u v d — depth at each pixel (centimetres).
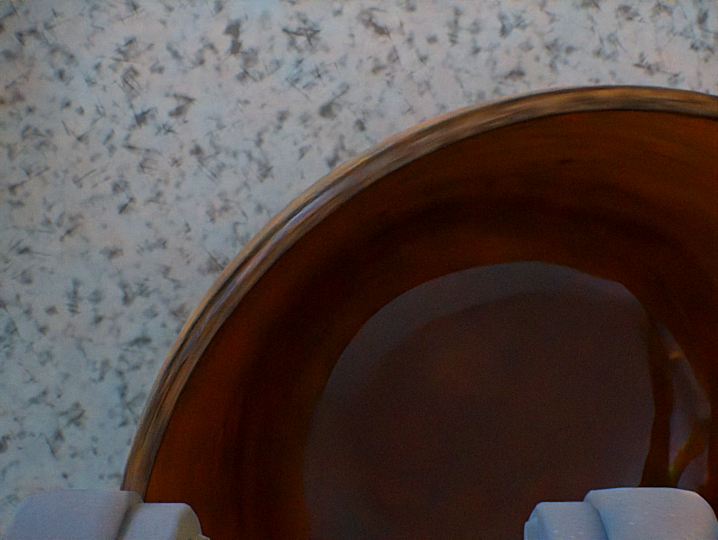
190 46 25.0
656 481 26.4
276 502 24.8
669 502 9.7
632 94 19.4
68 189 25.2
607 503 9.7
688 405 26.0
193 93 25.2
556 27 26.2
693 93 19.7
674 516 9.5
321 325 24.4
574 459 26.4
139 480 19.2
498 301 25.4
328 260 23.2
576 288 25.5
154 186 25.4
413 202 23.1
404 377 25.4
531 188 23.7
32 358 25.7
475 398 25.9
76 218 25.3
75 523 9.4
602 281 25.4
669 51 26.7
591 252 25.0
